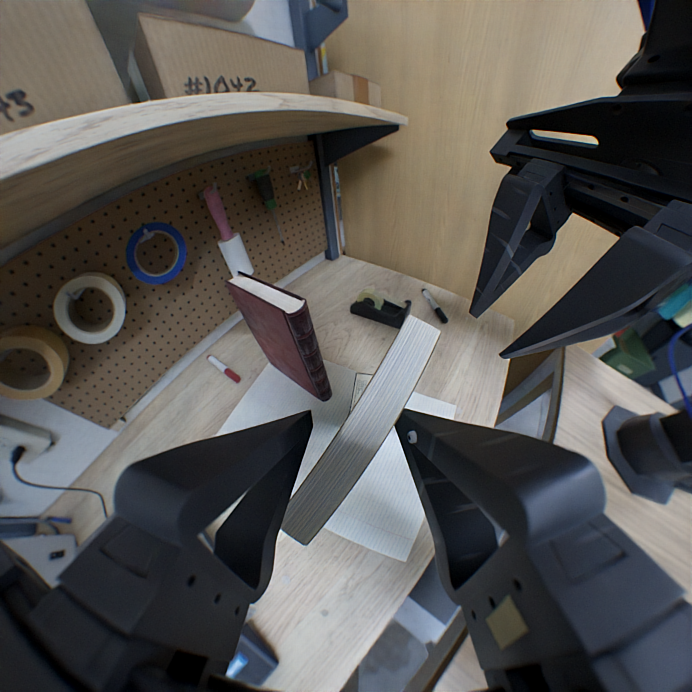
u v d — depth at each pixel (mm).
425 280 689
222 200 365
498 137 272
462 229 487
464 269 560
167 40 71
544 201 61
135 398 351
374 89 262
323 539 230
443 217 502
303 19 199
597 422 244
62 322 159
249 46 120
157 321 357
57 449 208
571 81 124
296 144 421
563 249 317
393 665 306
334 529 241
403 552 205
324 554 213
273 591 169
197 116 103
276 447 57
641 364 699
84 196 140
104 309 249
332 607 155
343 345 492
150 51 69
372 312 514
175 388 437
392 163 480
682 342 533
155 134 97
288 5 181
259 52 131
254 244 491
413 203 532
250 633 116
